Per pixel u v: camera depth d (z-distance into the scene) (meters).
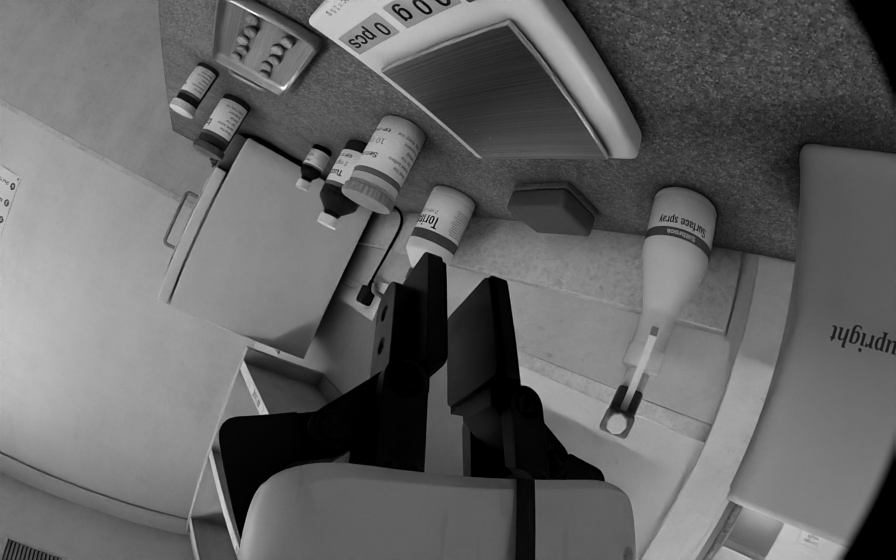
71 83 0.805
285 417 0.083
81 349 0.983
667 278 0.267
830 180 0.117
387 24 0.217
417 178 0.606
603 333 0.423
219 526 0.755
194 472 1.269
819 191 0.123
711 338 0.311
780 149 0.156
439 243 0.563
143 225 1.071
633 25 0.158
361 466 0.066
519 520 0.064
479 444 0.115
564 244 0.498
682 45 0.148
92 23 0.782
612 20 0.164
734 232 0.276
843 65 0.074
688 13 0.125
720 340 0.302
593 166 0.331
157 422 1.172
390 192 0.425
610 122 0.213
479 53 0.203
